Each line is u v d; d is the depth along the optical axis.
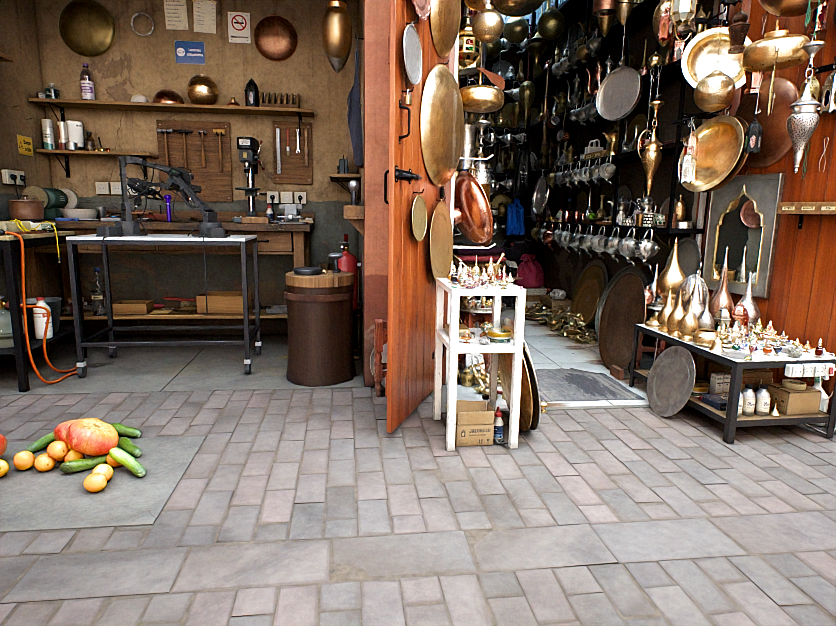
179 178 3.293
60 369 3.270
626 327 3.356
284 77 3.967
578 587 1.439
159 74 3.864
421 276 2.595
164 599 1.370
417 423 2.535
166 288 4.127
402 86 2.185
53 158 3.877
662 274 3.320
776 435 2.474
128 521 1.704
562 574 1.490
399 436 2.386
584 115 4.181
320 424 2.502
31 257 3.455
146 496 1.853
